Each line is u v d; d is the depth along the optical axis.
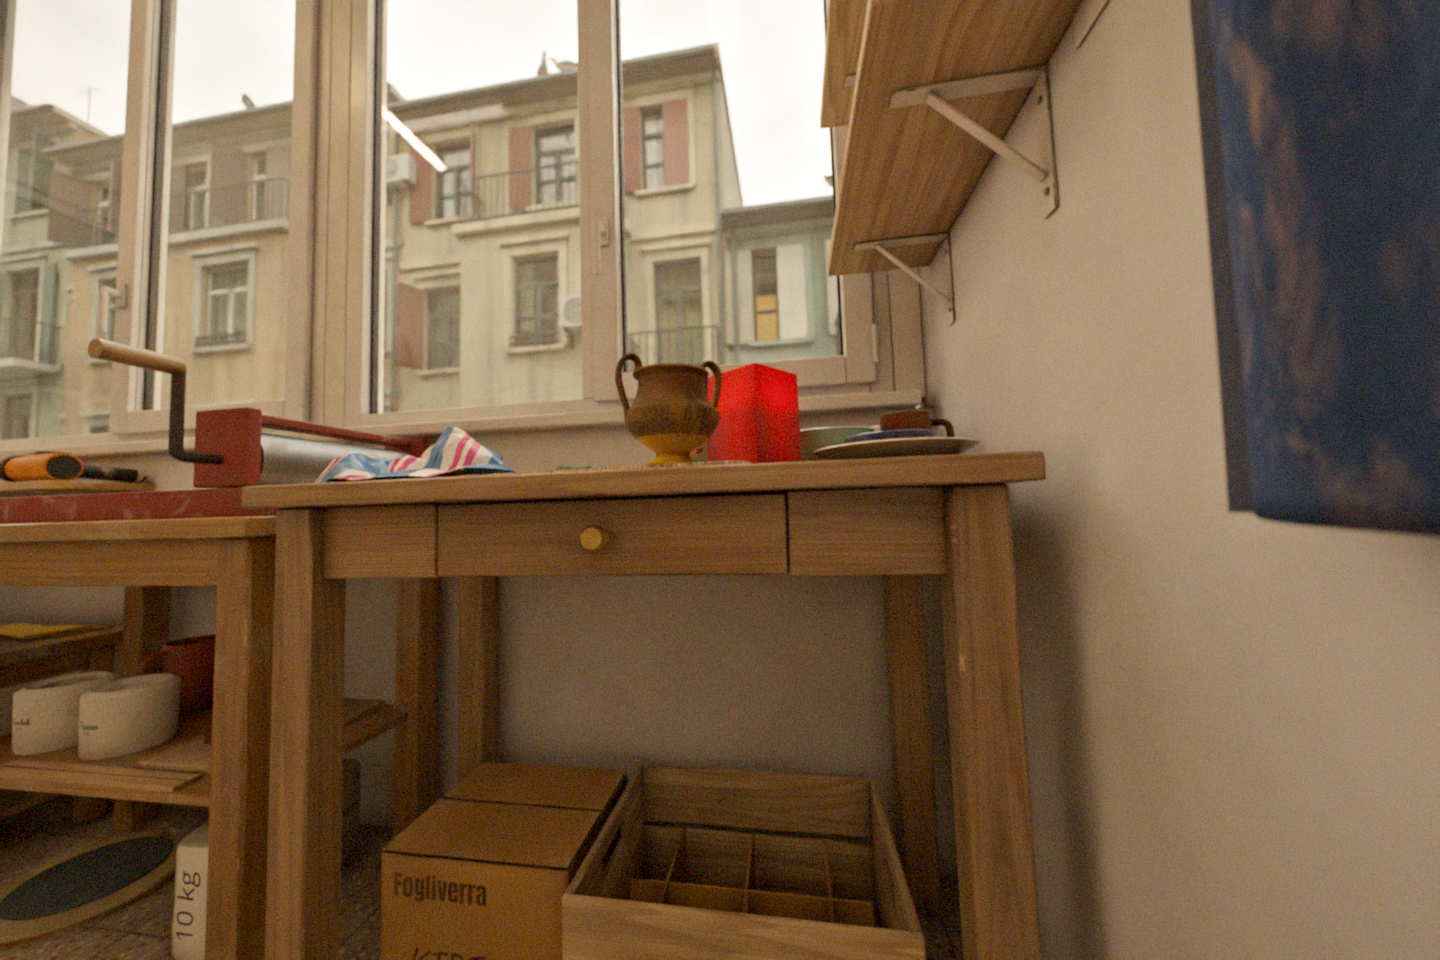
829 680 1.014
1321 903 0.293
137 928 0.893
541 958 0.703
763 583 1.048
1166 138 0.385
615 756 1.081
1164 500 0.403
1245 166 0.251
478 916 0.722
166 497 0.791
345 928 0.879
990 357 0.730
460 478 0.620
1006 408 0.684
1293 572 0.302
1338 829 0.282
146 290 1.476
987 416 0.750
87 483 1.215
